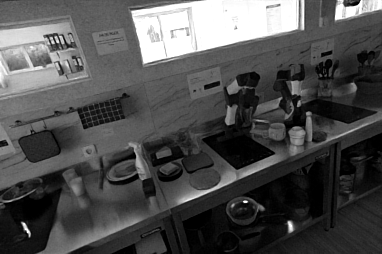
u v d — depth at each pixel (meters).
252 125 1.895
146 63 1.646
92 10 1.392
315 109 1.950
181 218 1.222
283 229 1.666
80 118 1.468
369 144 2.440
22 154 1.472
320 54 2.155
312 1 1.961
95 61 1.479
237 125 1.907
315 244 1.732
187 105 1.801
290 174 2.215
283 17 4.784
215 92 1.858
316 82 2.243
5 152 1.434
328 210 1.725
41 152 1.433
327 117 1.781
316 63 2.169
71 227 1.166
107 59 1.501
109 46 1.482
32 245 1.099
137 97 1.638
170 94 1.723
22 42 5.061
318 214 1.733
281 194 1.865
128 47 1.527
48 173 1.550
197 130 1.874
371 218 1.859
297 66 1.570
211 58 1.770
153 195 1.283
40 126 1.463
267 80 2.017
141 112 1.681
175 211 1.178
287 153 1.424
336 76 2.306
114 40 1.482
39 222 1.242
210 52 1.753
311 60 2.136
